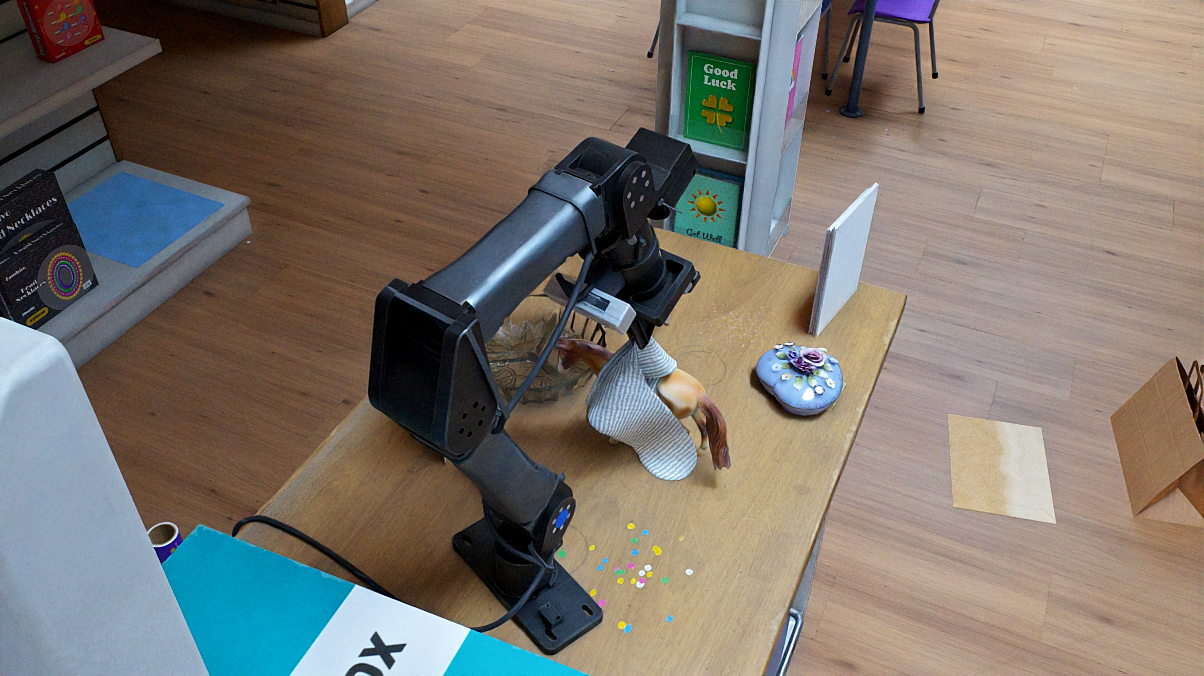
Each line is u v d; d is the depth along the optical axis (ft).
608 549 3.774
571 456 4.126
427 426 2.614
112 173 10.489
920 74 12.231
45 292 8.569
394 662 2.709
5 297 8.283
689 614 3.563
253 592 2.873
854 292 4.960
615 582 3.662
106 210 9.963
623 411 3.783
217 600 2.852
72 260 8.731
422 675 2.681
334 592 2.875
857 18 12.148
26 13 8.564
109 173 10.488
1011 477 7.981
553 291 3.254
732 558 3.747
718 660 3.427
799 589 6.497
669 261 3.434
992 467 8.059
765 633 3.508
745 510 3.920
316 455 4.118
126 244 9.534
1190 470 7.525
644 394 3.776
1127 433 8.178
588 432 4.229
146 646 0.436
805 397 4.239
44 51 8.759
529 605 3.545
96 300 8.903
